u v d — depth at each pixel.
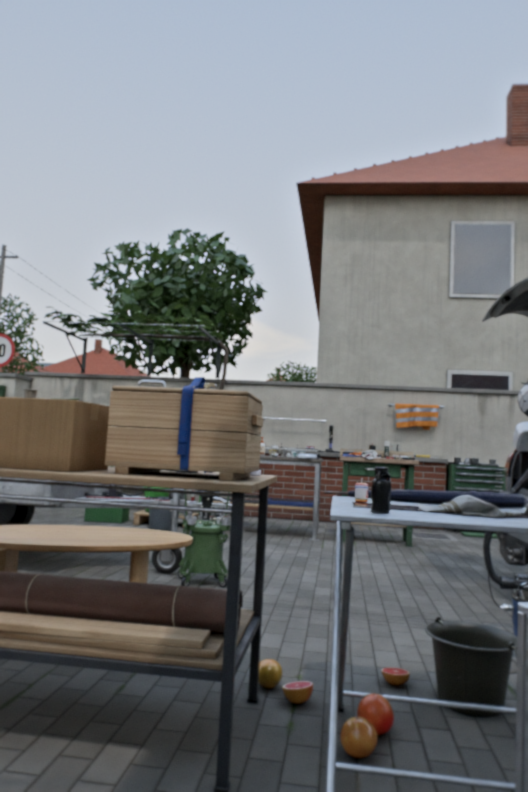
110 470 1.802
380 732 1.739
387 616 3.074
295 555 4.717
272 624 2.826
